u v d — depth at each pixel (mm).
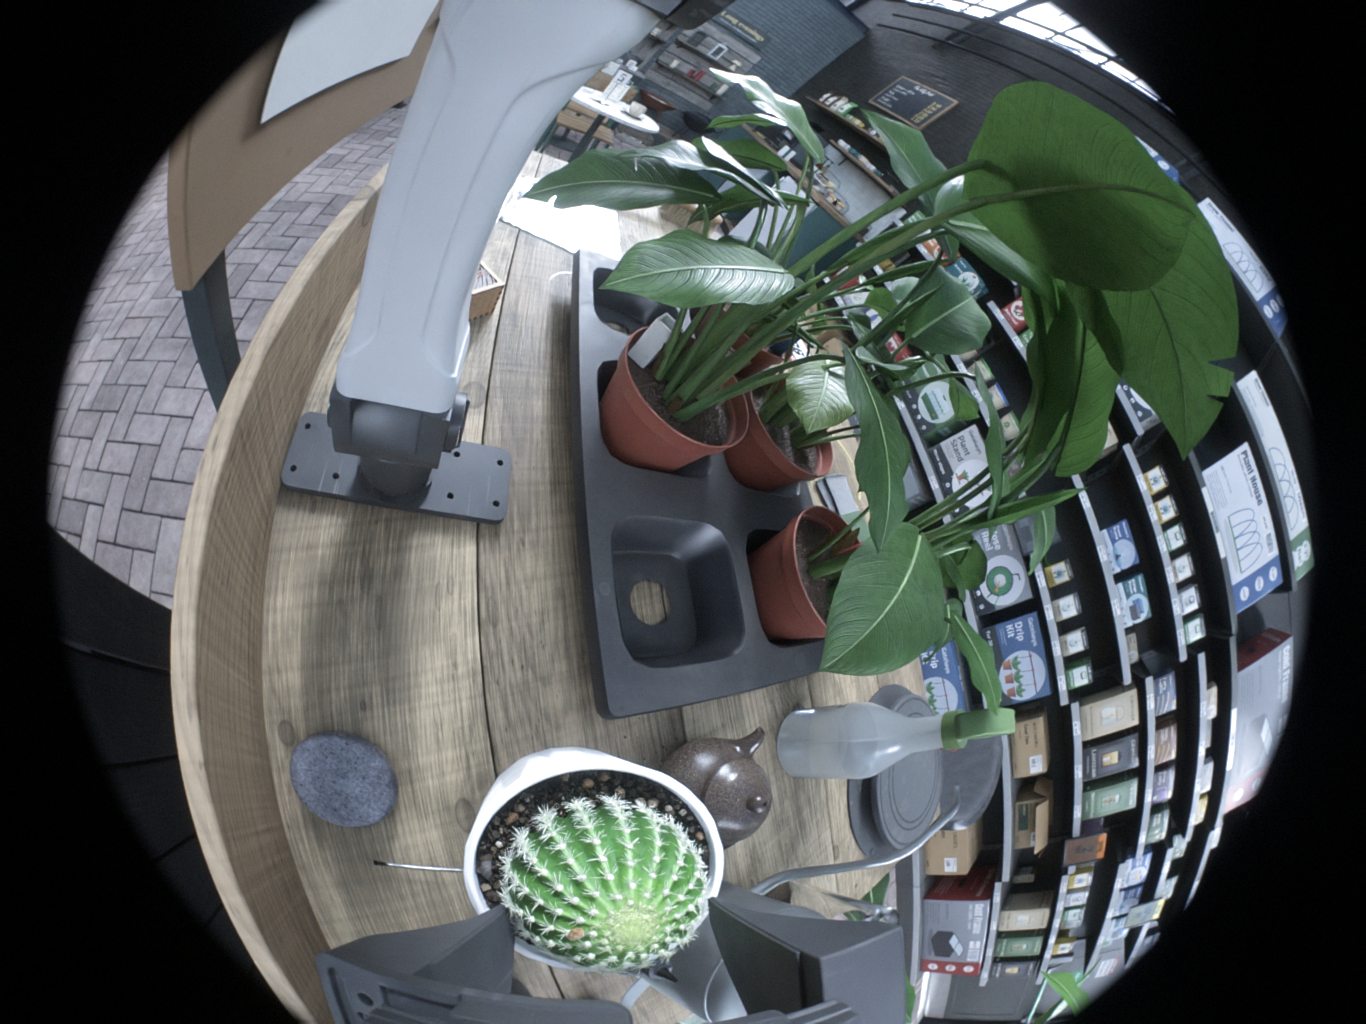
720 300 170
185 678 76
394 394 160
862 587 248
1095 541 1143
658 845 100
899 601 251
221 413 121
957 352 363
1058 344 200
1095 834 755
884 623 245
